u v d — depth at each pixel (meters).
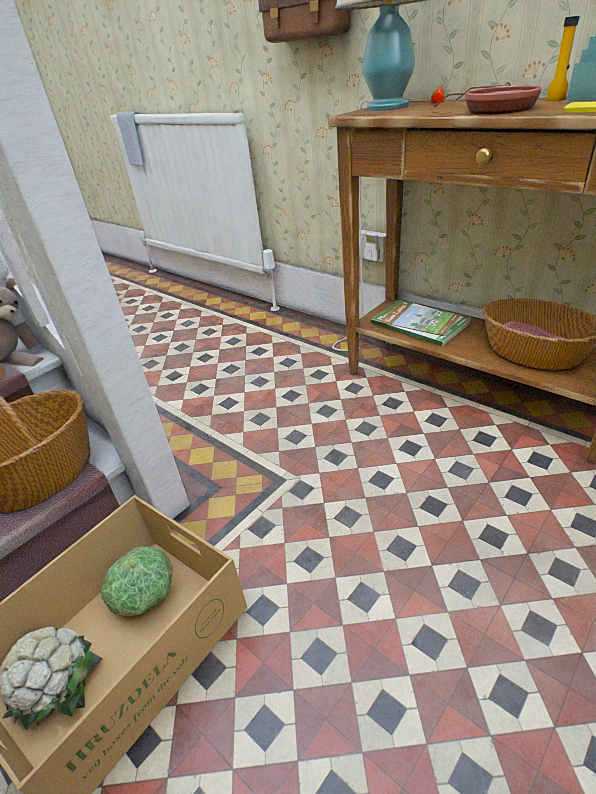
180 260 2.468
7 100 0.645
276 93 1.607
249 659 0.894
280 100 1.611
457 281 1.526
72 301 0.806
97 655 0.889
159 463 1.085
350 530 1.111
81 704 0.843
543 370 1.238
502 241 1.369
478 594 0.957
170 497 1.150
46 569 0.899
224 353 1.832
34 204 0.713
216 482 1.276
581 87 0.961
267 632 0.933
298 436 1.399
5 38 0.622
